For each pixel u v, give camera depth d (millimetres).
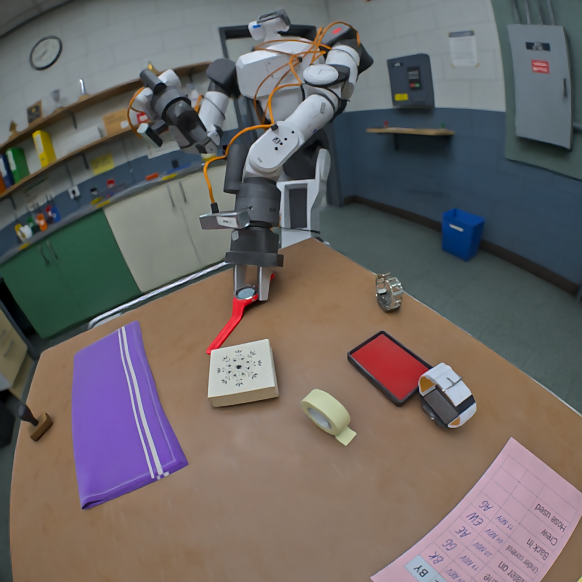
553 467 134
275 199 464
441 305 1395
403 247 2025
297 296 490
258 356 340
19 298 1366
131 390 342
